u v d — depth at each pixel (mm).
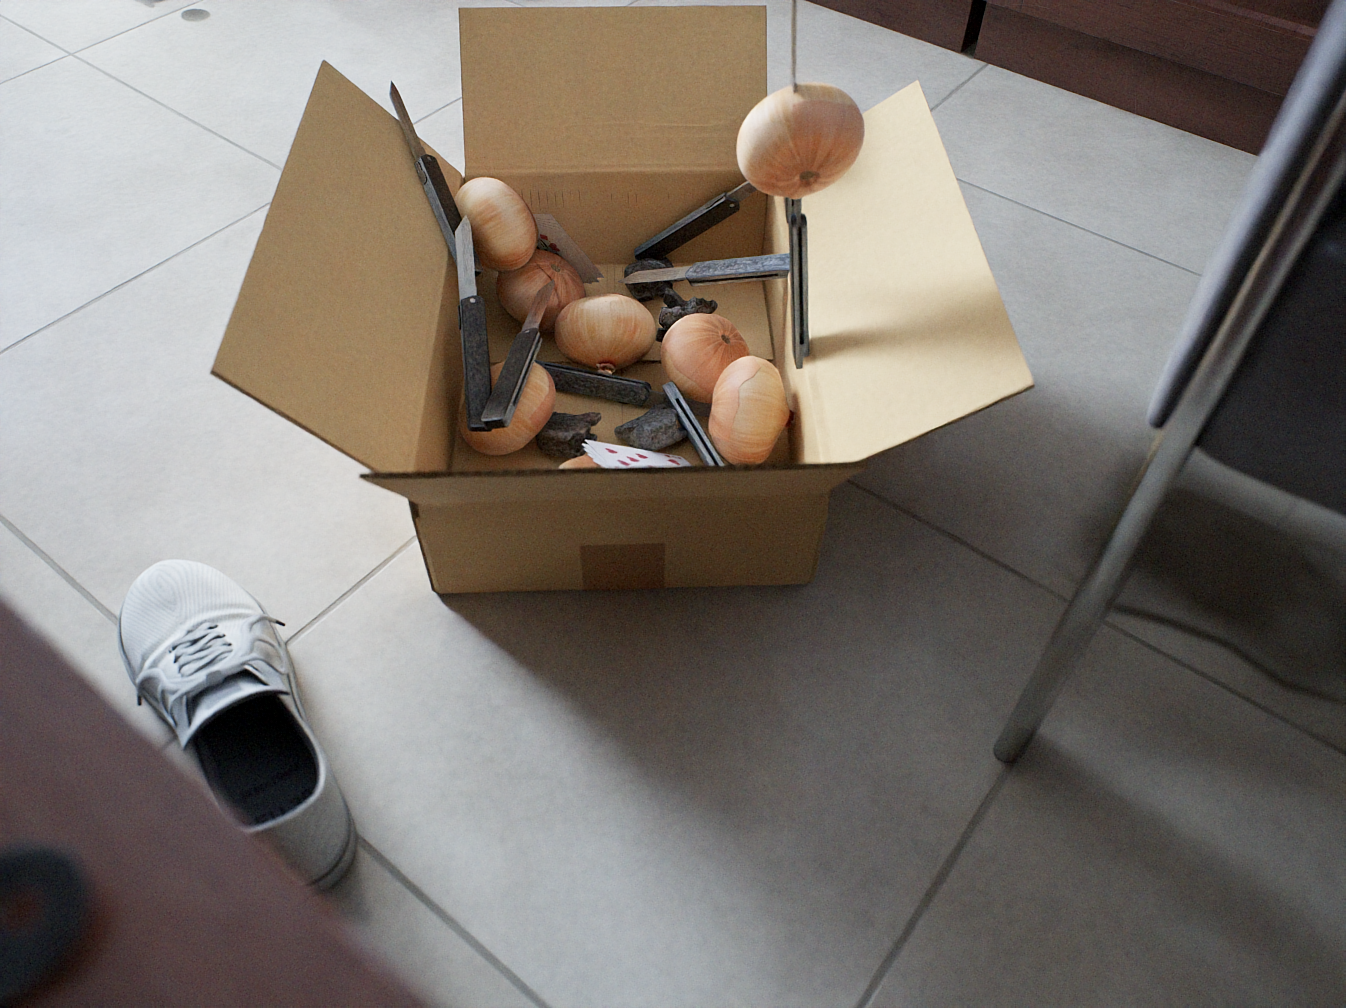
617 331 865
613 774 687
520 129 940
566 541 730
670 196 969
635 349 885
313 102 811
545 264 919
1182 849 658
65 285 1008
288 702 671
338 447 662
